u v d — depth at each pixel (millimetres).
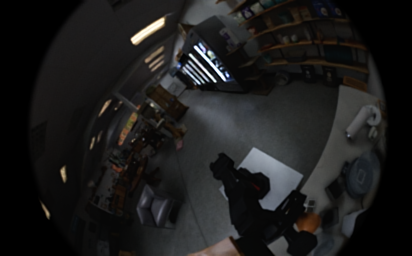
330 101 859
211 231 1098
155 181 3254
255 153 804
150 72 5990
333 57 496
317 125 946
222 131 2392
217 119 2848
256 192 178
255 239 436
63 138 1214
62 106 794
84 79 1181
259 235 116
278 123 1477
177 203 1916
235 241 351
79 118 1883
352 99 221
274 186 544
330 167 265
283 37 1021
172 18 1943
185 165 2592
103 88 2409
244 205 146
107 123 6061
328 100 894
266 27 1169
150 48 2867
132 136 11166
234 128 2170
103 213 2639
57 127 795
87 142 2776
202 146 2583
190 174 2245
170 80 10876
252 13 923
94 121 2767
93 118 2708
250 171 740
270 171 628
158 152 4838
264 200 531
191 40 1911
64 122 1079
